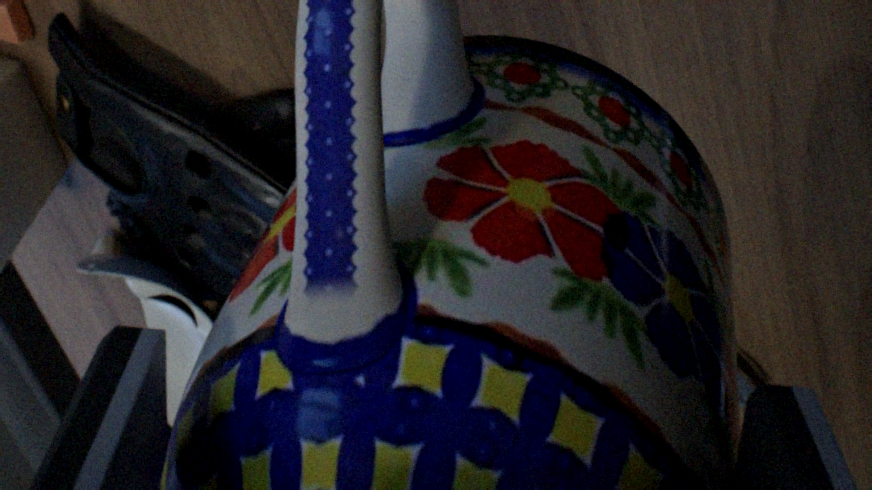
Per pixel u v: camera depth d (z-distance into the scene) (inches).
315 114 7.35
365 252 7.04
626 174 8.28
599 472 6.65
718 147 19.54
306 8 7.60
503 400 6.69
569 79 8.85
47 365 121.67
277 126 24.90
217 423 7.22
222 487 7.00
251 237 25.84
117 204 29.68
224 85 25.83
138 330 7.29
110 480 6.22
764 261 20.28
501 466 6.54
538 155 8.09
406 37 8.76
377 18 7.47
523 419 6.65
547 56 9.02
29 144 30.05
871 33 17.02
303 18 7.59
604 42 19.68
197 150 25.29
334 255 7.07
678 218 8.37
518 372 6.78
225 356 7.50
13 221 29.69
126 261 28.18
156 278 27.70
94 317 35.09
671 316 7.60
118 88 25.65
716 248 8.75
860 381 20.53
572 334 7.02
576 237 7.58
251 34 24.44
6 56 30.07
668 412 7.08
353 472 6.60
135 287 30.07
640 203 8.15
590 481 6.62
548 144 8.20
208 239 26.47
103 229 32.04
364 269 7.01
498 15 20.60
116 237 31.89
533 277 7.22
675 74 19.24
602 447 6.72
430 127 8.31
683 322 7.67
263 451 6.89
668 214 8.30
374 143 7.24
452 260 7.25
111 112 25.98
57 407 125.99
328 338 6.95
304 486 6.67
